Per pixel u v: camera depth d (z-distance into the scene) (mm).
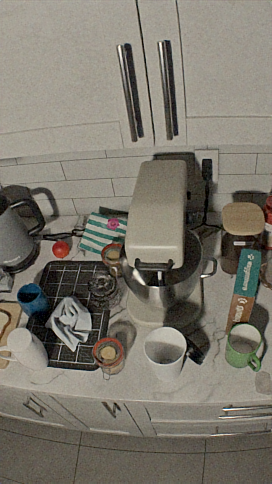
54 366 850
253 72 504
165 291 768
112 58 510
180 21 459
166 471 1323
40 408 1124
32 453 1443
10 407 1307
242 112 561
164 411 1014
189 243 894
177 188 771
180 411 1001
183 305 895
